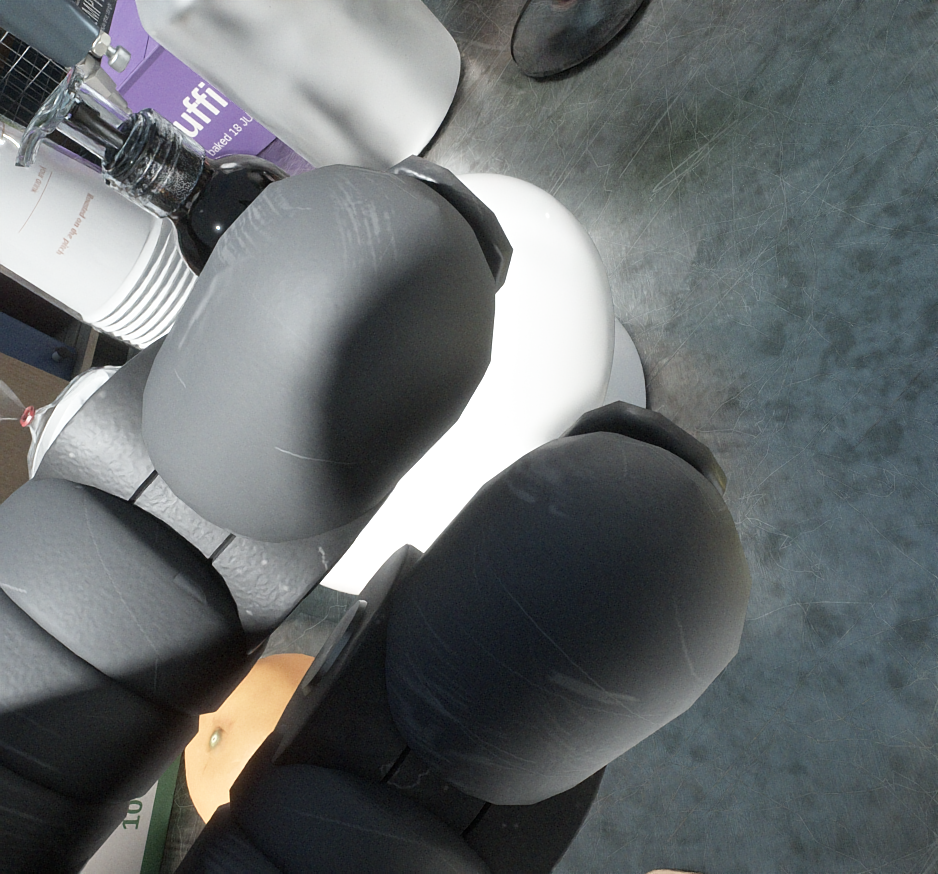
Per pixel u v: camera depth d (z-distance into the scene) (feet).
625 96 0.970
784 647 0.603
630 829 0.625
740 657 0.621
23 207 1.179
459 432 0.590
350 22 1.064
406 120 1.175
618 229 0.890
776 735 0.583
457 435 0.590
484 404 0.588
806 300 0.704
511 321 0.605
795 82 0.807
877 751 0.539
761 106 0.824
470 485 0.586
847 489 0.618
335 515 0.166
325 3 1.035
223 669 0.174
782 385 0.687
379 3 1.088
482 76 1.203
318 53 1.065
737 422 0.700
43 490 0.168
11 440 2.715
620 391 0.739
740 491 0.673
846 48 0.783
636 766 0.641
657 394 0.767
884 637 0.562
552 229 0.648
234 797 0.167
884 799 0.527
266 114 1.154
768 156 0.793
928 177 0.675
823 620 0.592
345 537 0.174
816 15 0.824
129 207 1.291
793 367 0.687
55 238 1.216
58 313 6.464
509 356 0.593
